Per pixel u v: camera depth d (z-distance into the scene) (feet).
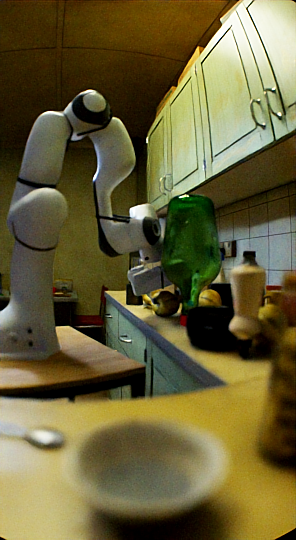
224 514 0.393
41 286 2.026
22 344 1.902
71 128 2.224
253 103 2.333
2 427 0.741
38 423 0.820
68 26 4.243
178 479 0.488
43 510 0.393
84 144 11.493
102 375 1.687
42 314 2.016
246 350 1.623
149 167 6.297
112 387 1.733
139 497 0.417
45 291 2.057
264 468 0.548
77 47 5.131
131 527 0.373
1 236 10.755
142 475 0.507
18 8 3.201
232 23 2.273
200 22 4.126
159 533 0.351
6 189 10.773
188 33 4.597
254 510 0.382
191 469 0.506
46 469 0.567
